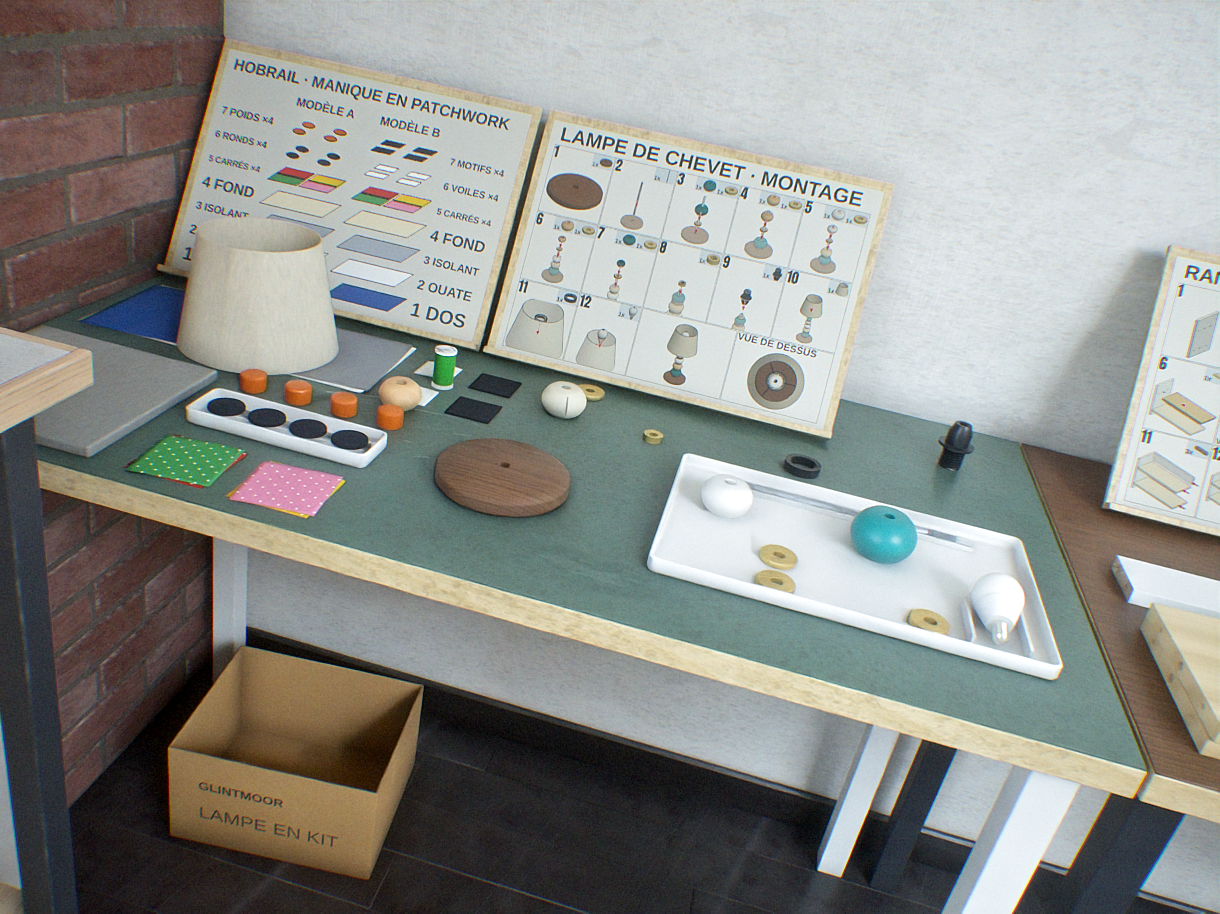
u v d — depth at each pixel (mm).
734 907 1526
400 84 1299
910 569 967
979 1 1153
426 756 1691
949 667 839
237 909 1379
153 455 915
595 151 1264
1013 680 839
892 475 1164
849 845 1582
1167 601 982
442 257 1281
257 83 1321
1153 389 1174
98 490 880
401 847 1517
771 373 1226
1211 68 1130
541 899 1479
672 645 813
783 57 1223
